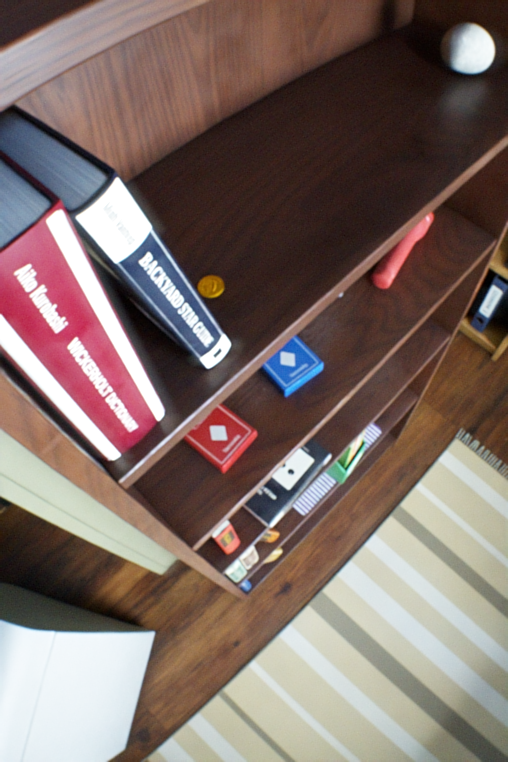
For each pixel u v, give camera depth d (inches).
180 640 57.67
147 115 17.02
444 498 62.88
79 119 15.11
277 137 19.11
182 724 53.12
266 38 18.16
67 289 8.27
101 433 12.16
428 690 52.68
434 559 59.59
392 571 59.41
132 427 12.97
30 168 8.44
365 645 55.77
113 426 12.28
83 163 8.12
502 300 66.41
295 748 50.97
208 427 25.55
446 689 52.50
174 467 25.52
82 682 36.20
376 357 27.52
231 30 16.72
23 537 64.40
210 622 58.46
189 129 18.96
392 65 21.45
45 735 30.28
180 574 61.28
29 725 28.21
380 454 63.39
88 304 8.95
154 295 10.47
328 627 57.07
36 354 8.74
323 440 38.26
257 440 25.87
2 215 7.30
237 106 19.90
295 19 18.38
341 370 27.31
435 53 22.00
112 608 59.78
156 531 17.57
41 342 8.61
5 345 8.10
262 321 15.19
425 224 29.98
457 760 48.51
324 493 48.82
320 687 53.99
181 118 18.26
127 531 43.68
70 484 31.18
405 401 52.56
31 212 7.26
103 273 14.15
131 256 9.15
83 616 49.49
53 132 8.45
